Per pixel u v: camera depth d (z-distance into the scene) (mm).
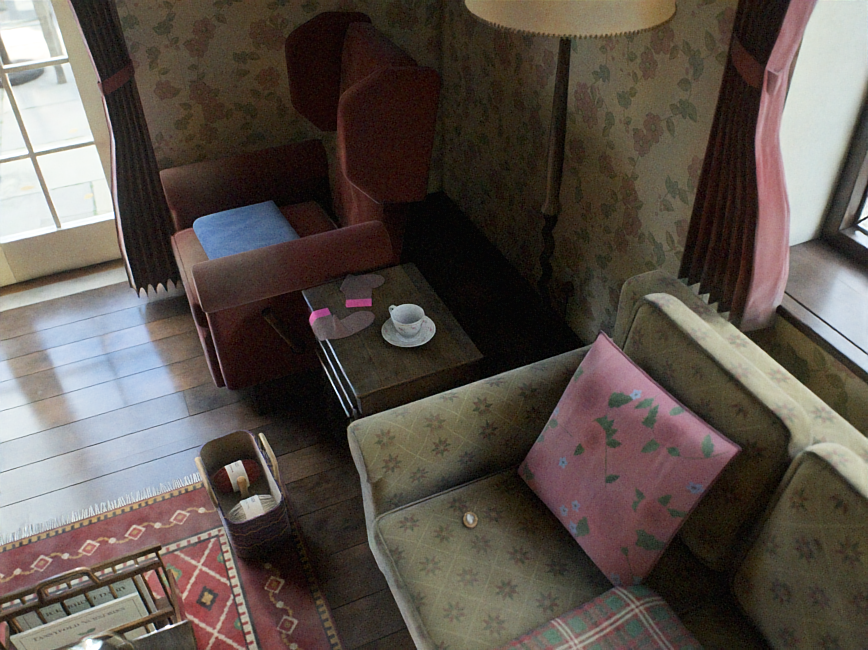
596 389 1569
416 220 3486
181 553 2130
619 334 1857
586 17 1493
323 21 2479
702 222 1703
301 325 2385
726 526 1483
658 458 1448
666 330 1571
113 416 2562
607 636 1425
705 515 1514
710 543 1521
